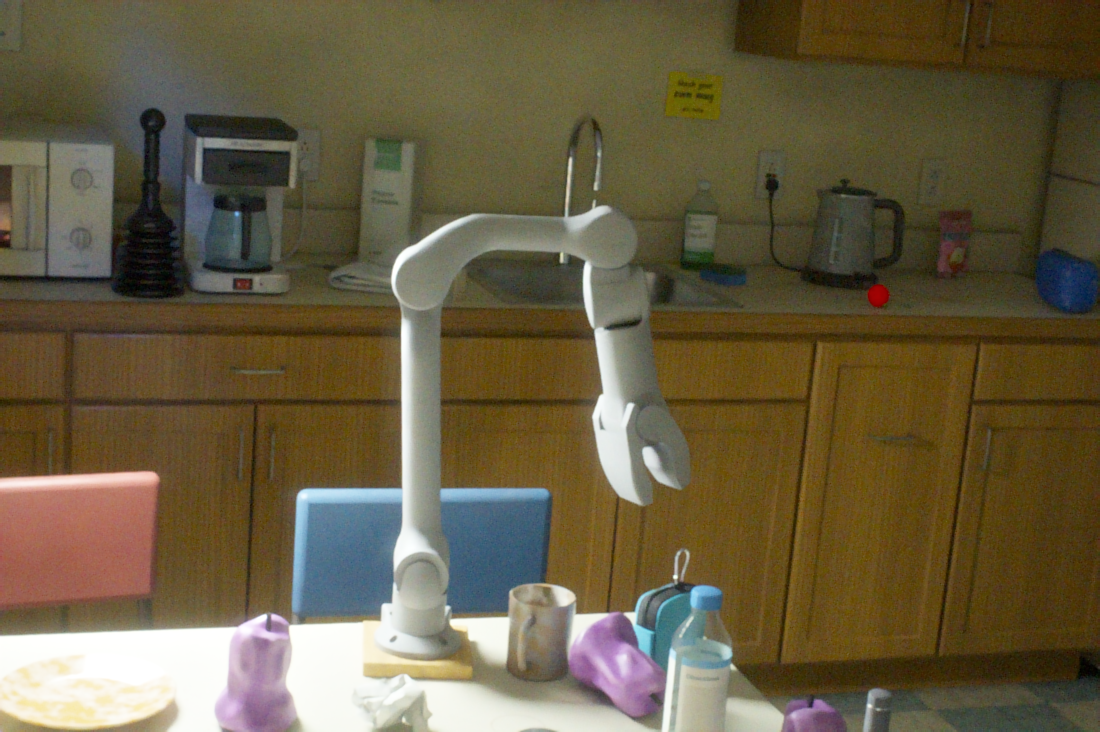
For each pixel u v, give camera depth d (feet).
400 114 12.970
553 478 11.890
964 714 13.086
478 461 11.699
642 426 6.711
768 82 13.777
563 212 13.160
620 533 12.112
